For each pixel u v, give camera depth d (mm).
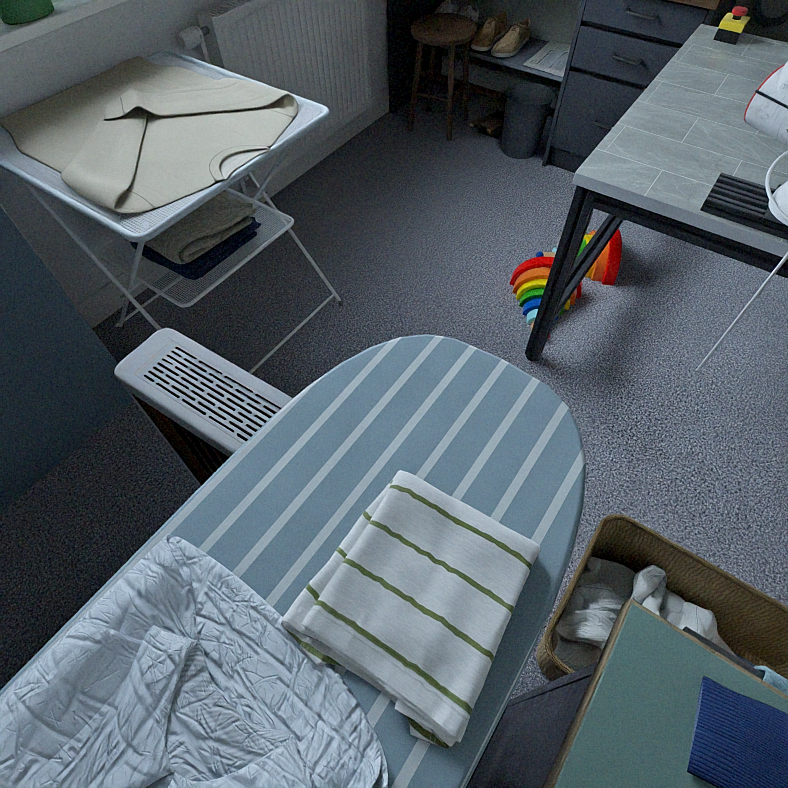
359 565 499
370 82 2407
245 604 494
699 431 1627
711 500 1496
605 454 1586
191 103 1377
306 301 1978
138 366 945
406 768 424
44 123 1348
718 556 1404
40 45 1386
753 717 442
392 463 583
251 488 568
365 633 469
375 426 611
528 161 2490
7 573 1407
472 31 2261
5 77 1356
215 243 1495
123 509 1507
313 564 520
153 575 494
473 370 656
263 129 1315
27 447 1438
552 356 1807
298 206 2316
